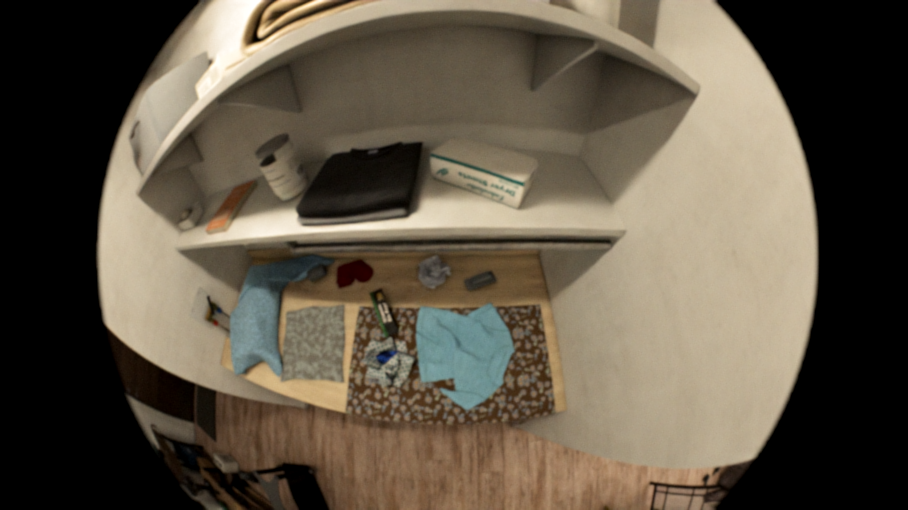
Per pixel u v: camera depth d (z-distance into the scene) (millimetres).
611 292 446
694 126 162
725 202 138
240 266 826
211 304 558
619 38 118
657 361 266
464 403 599
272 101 295
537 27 192
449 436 1189
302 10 96
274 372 604
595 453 357
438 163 425
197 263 520
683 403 171
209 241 379
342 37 200
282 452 910
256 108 362
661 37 128
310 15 115
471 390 631
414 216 399
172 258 362
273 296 735
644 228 333
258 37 110
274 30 105
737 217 119
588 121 469
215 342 570
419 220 393
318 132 481
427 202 421
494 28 302
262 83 242
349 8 114
